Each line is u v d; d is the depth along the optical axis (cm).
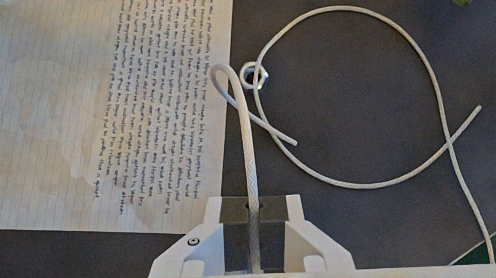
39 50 32.2
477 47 30.6
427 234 27.3
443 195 27.9
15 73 31.8
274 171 28.9
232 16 32.2
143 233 28.2
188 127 30.0
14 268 28.1
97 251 28.1
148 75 31.2
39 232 28.6
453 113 29.4
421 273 9.0
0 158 30.1
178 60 31.4
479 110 29.1
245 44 31.6
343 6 31.6
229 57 31.3
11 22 32.9
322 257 10.7
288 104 30.1
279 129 29.7
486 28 30.9
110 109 30.6
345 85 30.3
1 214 29.0
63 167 29.7
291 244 12.0
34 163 29.9
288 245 12.2
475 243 27.0
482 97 29.6
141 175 29.2
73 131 30.3
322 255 10.7
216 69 19.7
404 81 30.2
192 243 10.9
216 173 29.0
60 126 30.5
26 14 33.1
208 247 11.4
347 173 28.6
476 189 27.9
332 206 28.1
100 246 28.2
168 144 29.7
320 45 31.2
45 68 31.8
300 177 28.7
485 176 28.1
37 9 33.2
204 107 30.3
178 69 31.2
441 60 30.4
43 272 27.9
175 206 28.6
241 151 29.4
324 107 29.9
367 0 32.0
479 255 115.8
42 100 31.1
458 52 30.5
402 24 31.3
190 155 29.4
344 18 31.7
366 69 30.5
